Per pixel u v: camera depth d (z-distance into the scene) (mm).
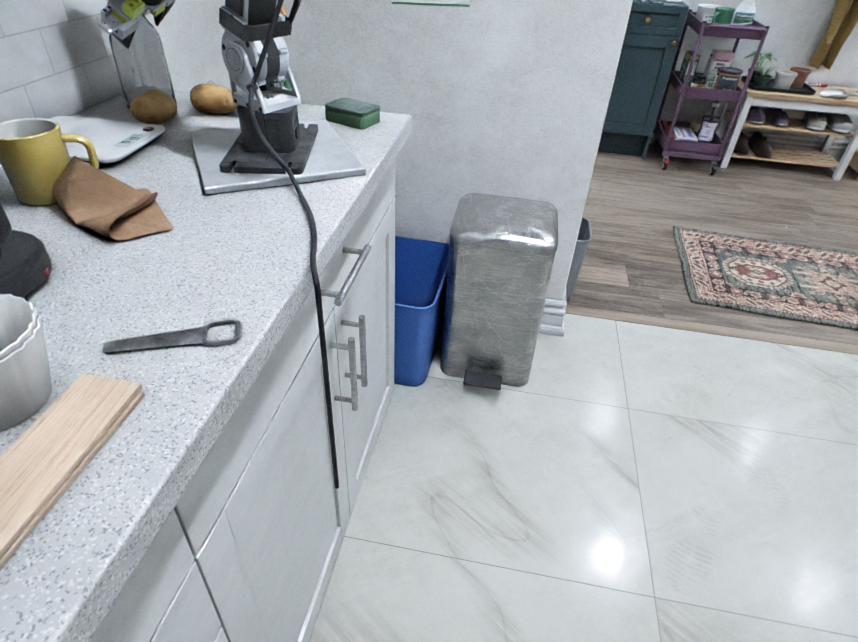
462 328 1713
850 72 3324
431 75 1604
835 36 3140
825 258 2584
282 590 897
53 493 405
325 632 1194
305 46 1620
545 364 1916
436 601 1257
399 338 1670
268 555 807
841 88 3325
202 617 605
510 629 1215
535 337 1701
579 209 1766
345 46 1600
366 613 1229
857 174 3466
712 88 3181
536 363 1918
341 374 1035
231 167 865
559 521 1433
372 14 1536
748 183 3274
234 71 843
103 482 423
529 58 1531
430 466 1553
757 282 2390
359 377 1053
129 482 424
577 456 1603
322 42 1605
